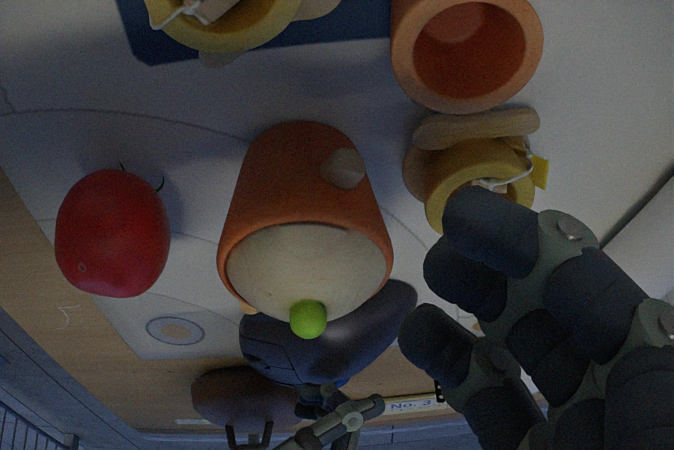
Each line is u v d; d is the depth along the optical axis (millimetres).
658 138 262
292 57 219
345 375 357
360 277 208
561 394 81
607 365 69
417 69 183
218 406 425
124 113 233
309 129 235
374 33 212
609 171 281
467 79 196
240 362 435
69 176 261
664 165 279
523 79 185
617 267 74
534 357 86
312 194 200
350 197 207
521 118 229
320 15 185
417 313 103
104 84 219
